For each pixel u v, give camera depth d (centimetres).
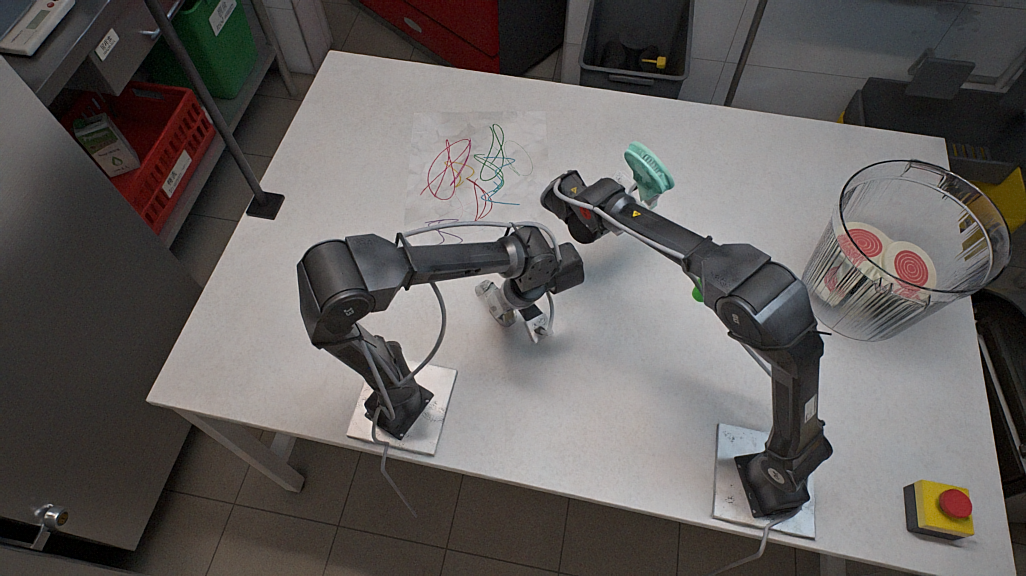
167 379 111.1
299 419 107.2
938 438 104.1
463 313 116.9
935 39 193.3
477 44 230.6
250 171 119.9
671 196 129.8
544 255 83.2
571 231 99.7
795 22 197.4
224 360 112.8
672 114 141.2
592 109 142.3
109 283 130.0
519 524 169.7
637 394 108.6
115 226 129.1
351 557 166.1
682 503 99.5
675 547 166.3
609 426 105.9
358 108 143.4
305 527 170.0
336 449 180.4
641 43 183.8
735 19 200.5
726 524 97.9
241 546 167.8
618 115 141.3
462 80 147.5
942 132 196.8
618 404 107.8
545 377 110.4
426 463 103.7
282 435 160.2
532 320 95.6
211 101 104.5
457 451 104.1
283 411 107.9
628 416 106.7
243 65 216.7
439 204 129.5
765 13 196.8
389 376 84.8
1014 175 186.6
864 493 99.9
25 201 107.5
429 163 135.0
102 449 135.9
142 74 223.2
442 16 234.9
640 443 104.4
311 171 134.3
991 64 196.7
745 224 126.0
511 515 170.8
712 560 164.6
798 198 129.1
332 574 164.1
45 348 116.7
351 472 177.1
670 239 81.0
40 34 138.8
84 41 143.3
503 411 107.4
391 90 146.1
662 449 103.8
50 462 122.3
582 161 134.7
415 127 140.2
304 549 167.2
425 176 133.2
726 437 103.4
